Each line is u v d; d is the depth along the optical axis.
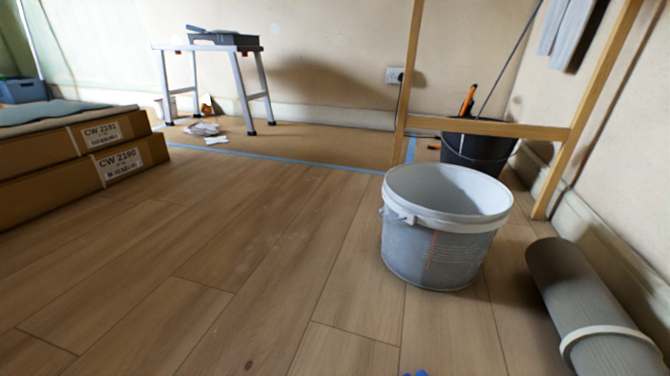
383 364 0.503
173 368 0.491
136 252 0.761
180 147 1.529
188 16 1.984
